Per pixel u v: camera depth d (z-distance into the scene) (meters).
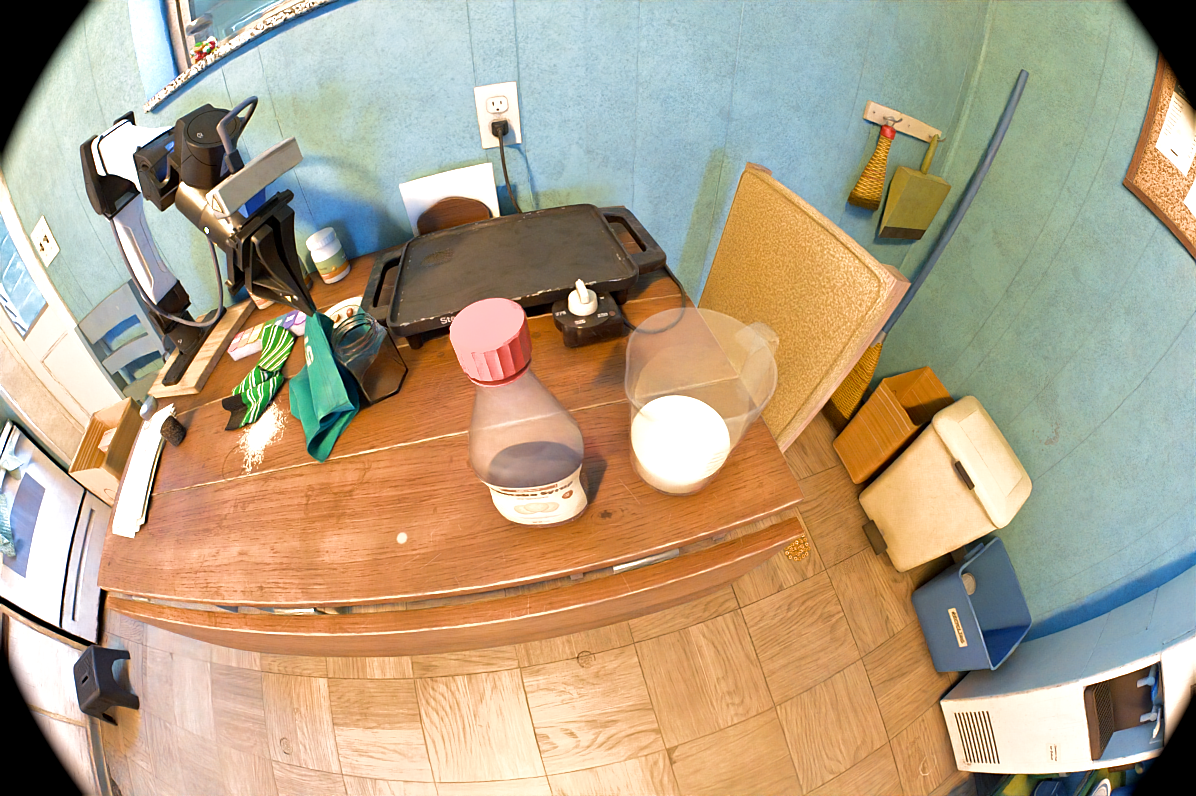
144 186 0.135
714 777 0.614
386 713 0.681
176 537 0.250
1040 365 0.569
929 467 0.764
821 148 0.650
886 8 0.356
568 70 0.463
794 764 0.609
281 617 0.250
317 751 0.555
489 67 0.427
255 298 0.492
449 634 0.304
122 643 0.460
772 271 0.527
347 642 0.298
